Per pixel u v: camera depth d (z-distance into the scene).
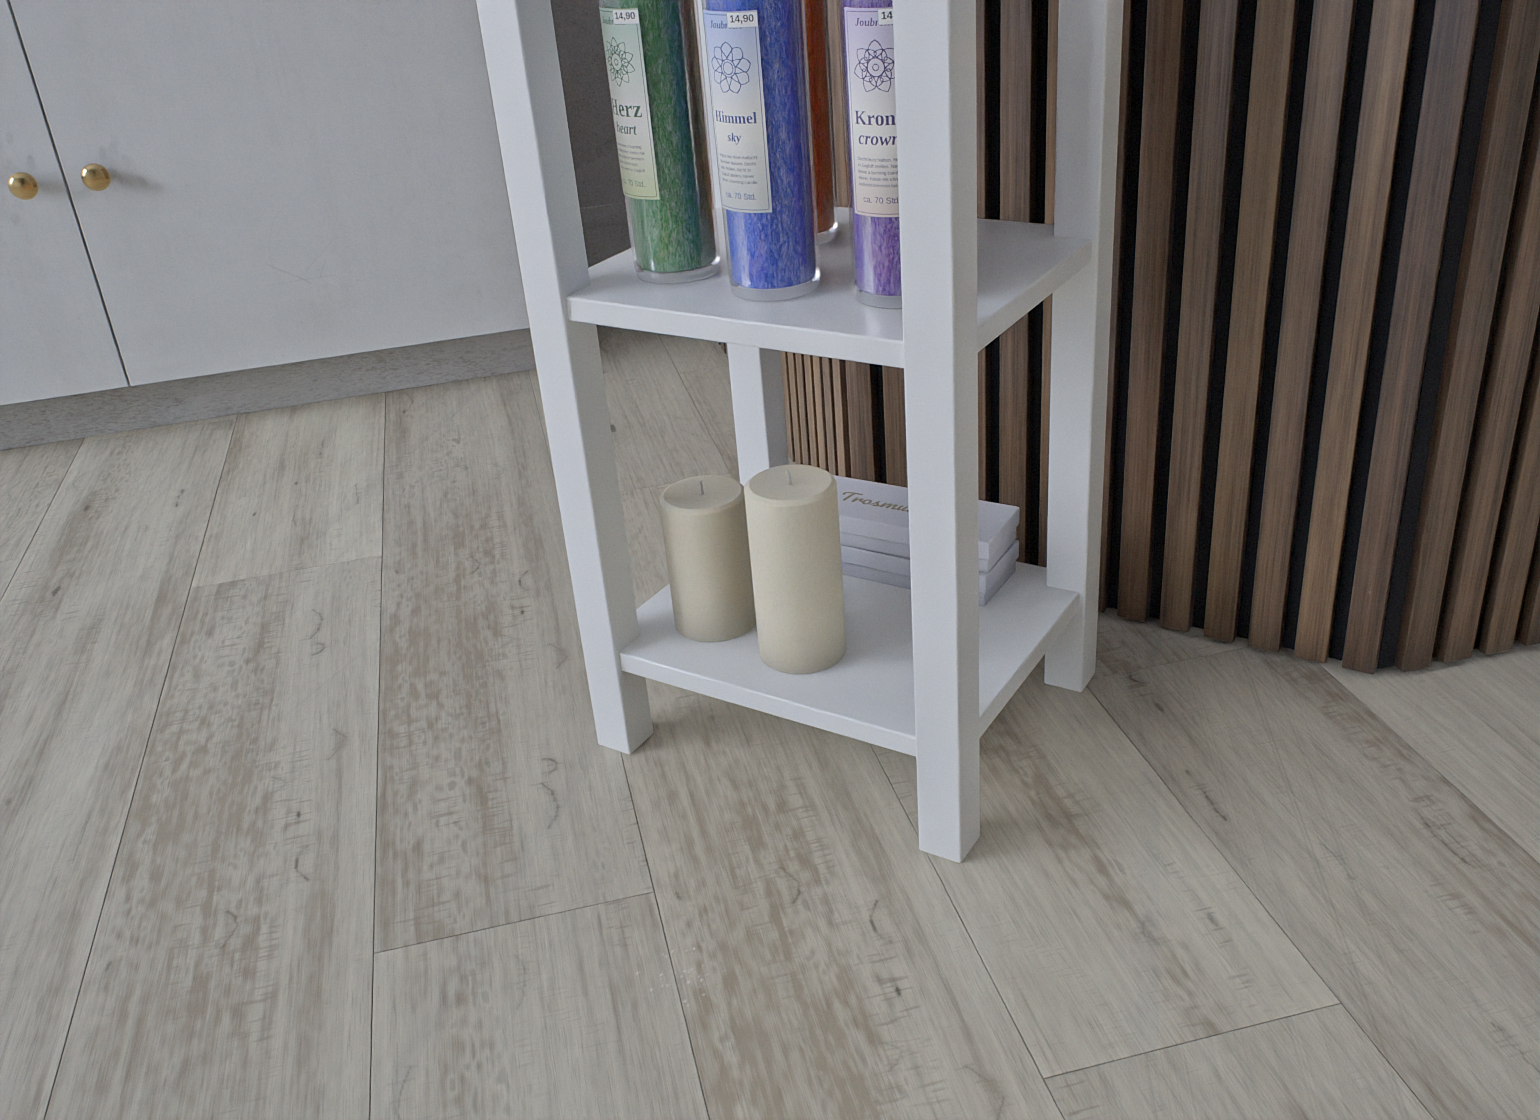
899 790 1.112
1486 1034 0.861
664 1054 0.895
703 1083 0.872
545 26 0.921
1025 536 1.322
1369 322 1.064
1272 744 1.129
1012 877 1.014
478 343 1.989
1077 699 1.203
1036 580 1.188
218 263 1.801
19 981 0.997
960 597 0.926
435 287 1.879
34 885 1.089
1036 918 0.976
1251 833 1.037
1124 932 0.958
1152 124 1.086
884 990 0.928
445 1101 0.875
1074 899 0.990
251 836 1.122
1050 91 1.118
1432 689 1.178
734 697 1.086
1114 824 1.057
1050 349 1.219
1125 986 0.916
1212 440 1.189
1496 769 1.081
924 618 0.944
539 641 1.354
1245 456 1.166
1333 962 0.921
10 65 1.646
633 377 1.967
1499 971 0.904
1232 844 1.028
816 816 1.091
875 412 1.359
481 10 0.911
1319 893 0.977
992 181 1.192
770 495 1.030
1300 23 1.009
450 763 1.189
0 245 1.732
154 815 1.156
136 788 1.191
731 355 1.247
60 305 1.779
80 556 1.595
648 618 1.180
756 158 0.900
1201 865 1.011
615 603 1.118
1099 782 1.102
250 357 1.864
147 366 1.839
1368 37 0.989
